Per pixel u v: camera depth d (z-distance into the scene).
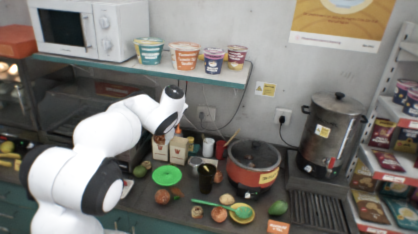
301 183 1.356
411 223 1.290
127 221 1.306
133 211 1.230
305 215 1.230
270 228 1.155
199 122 1.651
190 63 1.177
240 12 1.309
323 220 1.214
